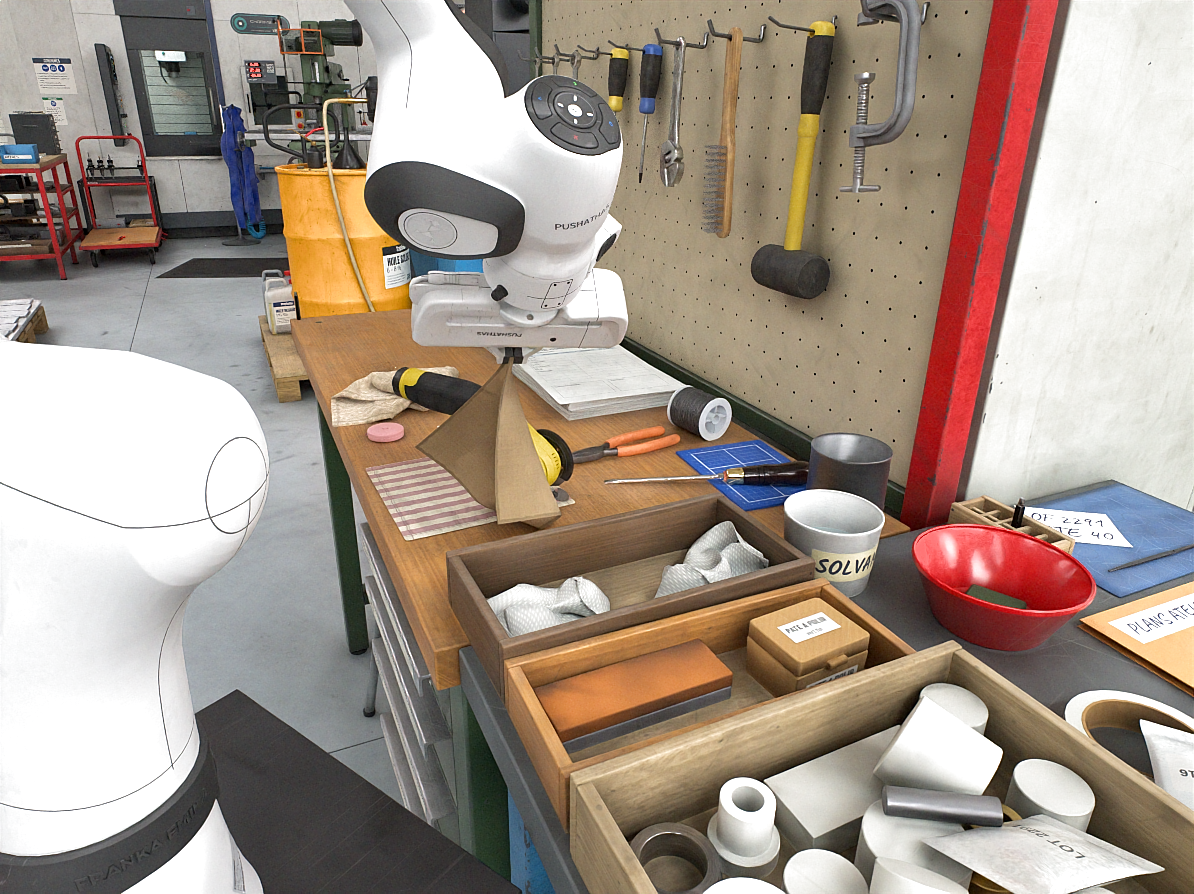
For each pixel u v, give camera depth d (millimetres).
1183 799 502
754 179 1125
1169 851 463
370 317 1766
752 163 1123
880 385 962
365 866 553
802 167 983
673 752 494
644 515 803
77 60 7266
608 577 792
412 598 764
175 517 323
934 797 456
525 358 803
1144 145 843
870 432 990
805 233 1044
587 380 1286
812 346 1065
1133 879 486
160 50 7514
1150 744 546
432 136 533
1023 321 861
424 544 857
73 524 312
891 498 961
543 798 544
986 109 762
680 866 491
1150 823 471
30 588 328
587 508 938
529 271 621
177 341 4666
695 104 1230
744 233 1165
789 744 542
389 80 574
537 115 519
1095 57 770
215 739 662
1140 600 760
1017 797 496
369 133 7189
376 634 1739
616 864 425
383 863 556
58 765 382
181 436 325
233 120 7470
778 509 941
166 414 324
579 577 747
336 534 1886
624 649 635
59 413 316
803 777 525
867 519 798
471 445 888
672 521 822
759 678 646
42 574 324
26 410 316
